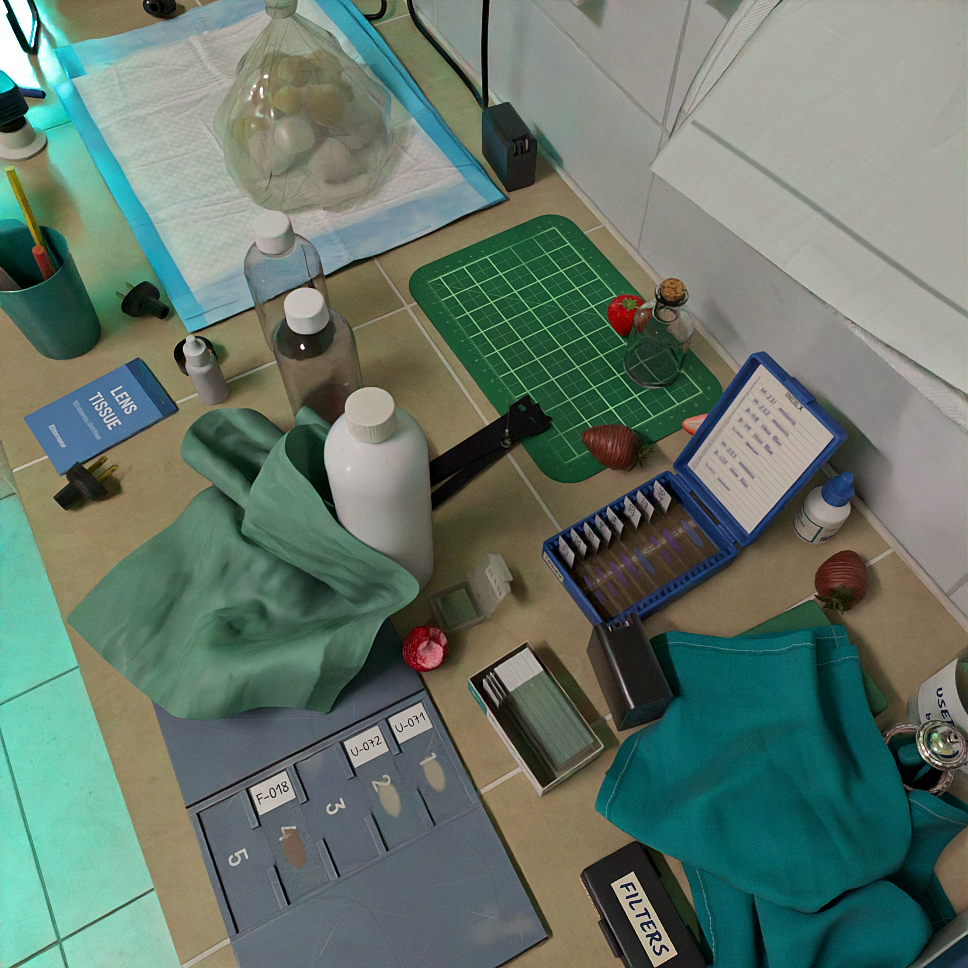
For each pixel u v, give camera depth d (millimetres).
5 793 1427
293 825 573
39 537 682
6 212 864
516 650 617
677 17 650
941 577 657
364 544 577
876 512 691
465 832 567
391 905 545
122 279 820
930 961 484
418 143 911
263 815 576
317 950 532
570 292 811
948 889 557
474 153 911
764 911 520
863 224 269
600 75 769
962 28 268
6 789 1430
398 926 539
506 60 907
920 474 629
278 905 549
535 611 652
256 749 595
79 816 1409
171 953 1311
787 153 289
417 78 975
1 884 1358
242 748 596
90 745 1467
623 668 571
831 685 584
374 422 496
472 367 766
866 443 667
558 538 663
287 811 577
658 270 822
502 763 596
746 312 729
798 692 553
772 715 562
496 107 861
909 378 262
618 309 750
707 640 605
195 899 552
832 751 533
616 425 696
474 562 672
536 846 569
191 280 812
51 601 1599
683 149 314
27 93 949
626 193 814
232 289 808
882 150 272
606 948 539
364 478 515
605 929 527
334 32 996
